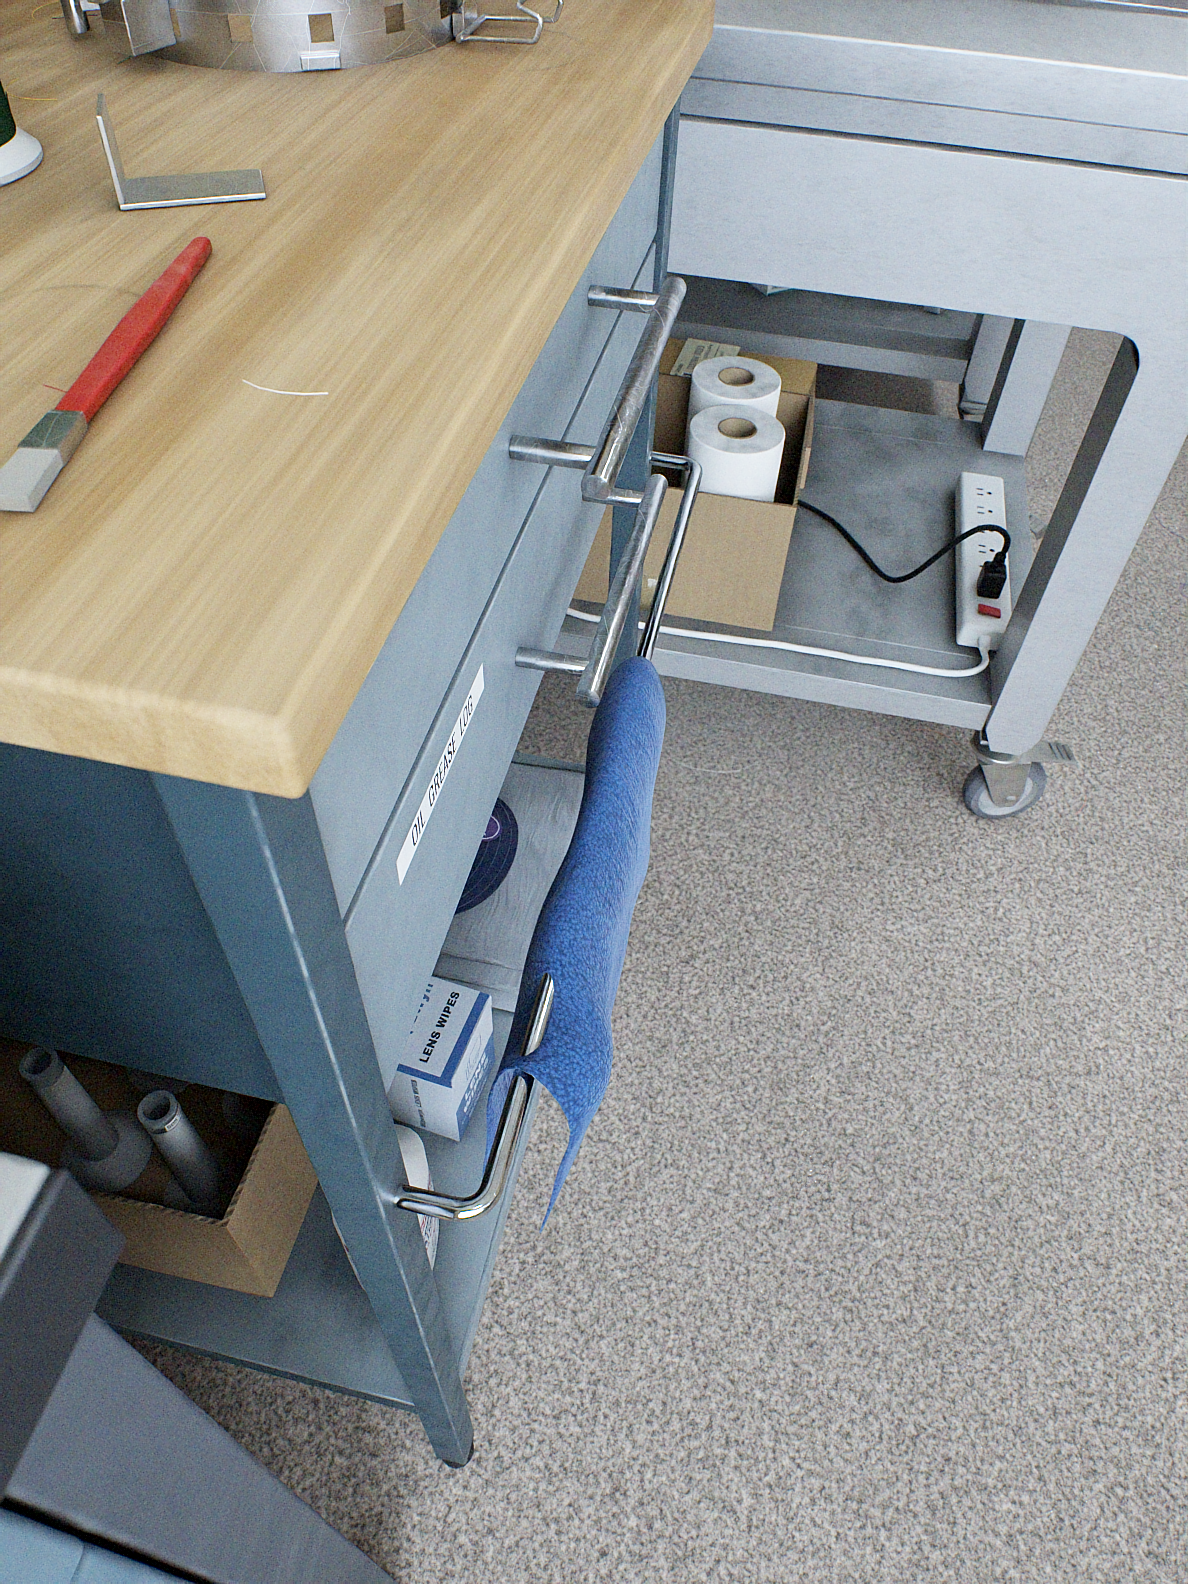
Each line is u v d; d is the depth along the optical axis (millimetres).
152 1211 654
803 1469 869
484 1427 882
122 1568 272
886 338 1722
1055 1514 851
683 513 762
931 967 1191
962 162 789
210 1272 738
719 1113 1071
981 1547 835
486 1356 918
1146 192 776
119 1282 760
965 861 1290
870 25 750
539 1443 876
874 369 1724
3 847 328
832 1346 931
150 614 231
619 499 590
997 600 1231
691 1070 1101
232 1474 349
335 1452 866
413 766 380
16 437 275
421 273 345
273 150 415
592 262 507
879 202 821
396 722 345
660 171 650
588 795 585
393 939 387
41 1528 229
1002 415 1470
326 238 361
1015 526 1389
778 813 1331
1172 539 1744
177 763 227
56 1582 238
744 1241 989
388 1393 719
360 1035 352
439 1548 826
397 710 344
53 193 382
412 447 277
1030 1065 1115
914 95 770
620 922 579
